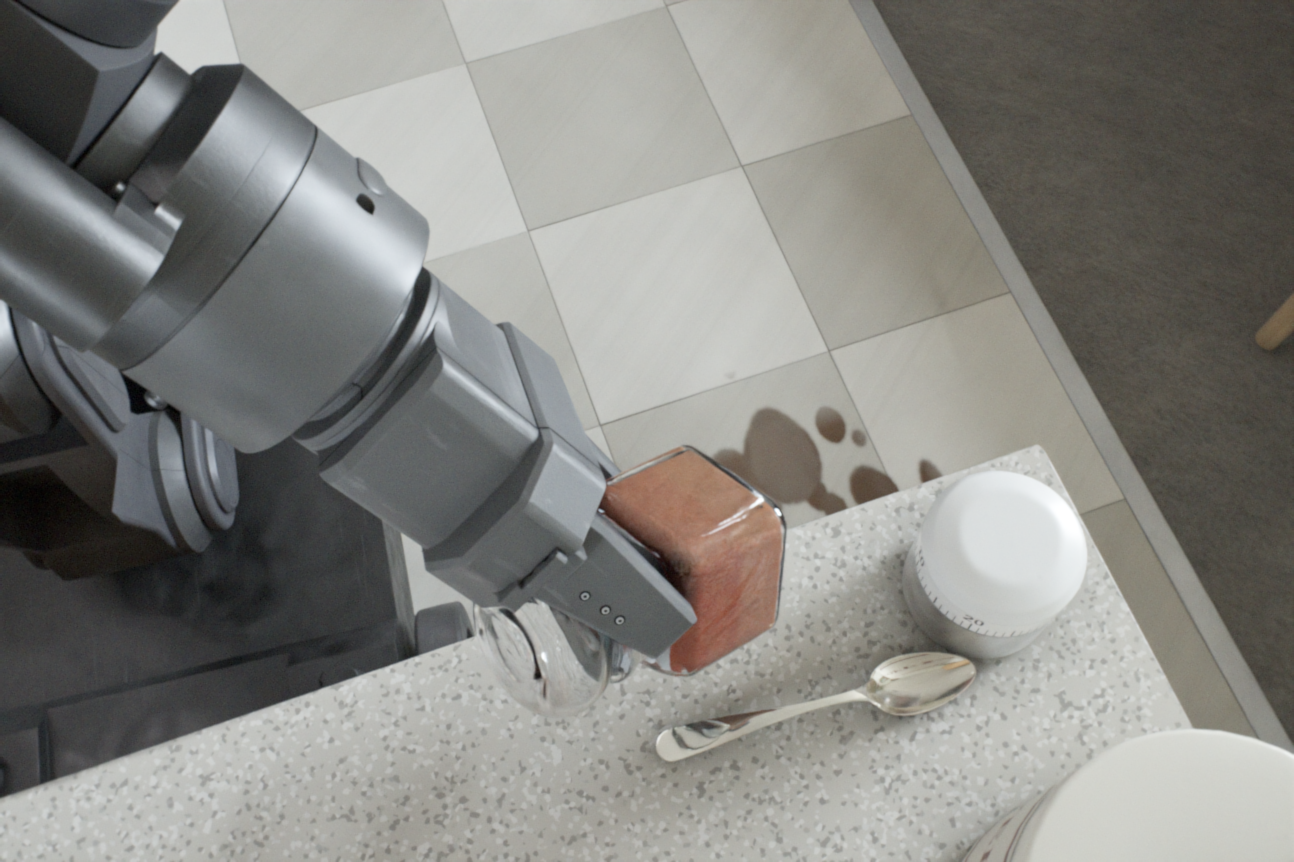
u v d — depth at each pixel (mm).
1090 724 508
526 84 1809
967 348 1611
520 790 502
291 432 348
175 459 1194
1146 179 1714
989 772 501
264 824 499
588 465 374
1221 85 1778
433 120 1785
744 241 1687
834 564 539
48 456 959
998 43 1819
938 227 1689
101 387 944
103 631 1303
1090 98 1774
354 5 1878
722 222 1701
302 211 330
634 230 1699
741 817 496
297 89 1814
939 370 1599
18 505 1099
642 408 1587
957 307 1637
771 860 489
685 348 1621
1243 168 1718
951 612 485
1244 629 1449
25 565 1335
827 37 1831
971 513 481
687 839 493
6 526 1066
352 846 495
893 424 1569
